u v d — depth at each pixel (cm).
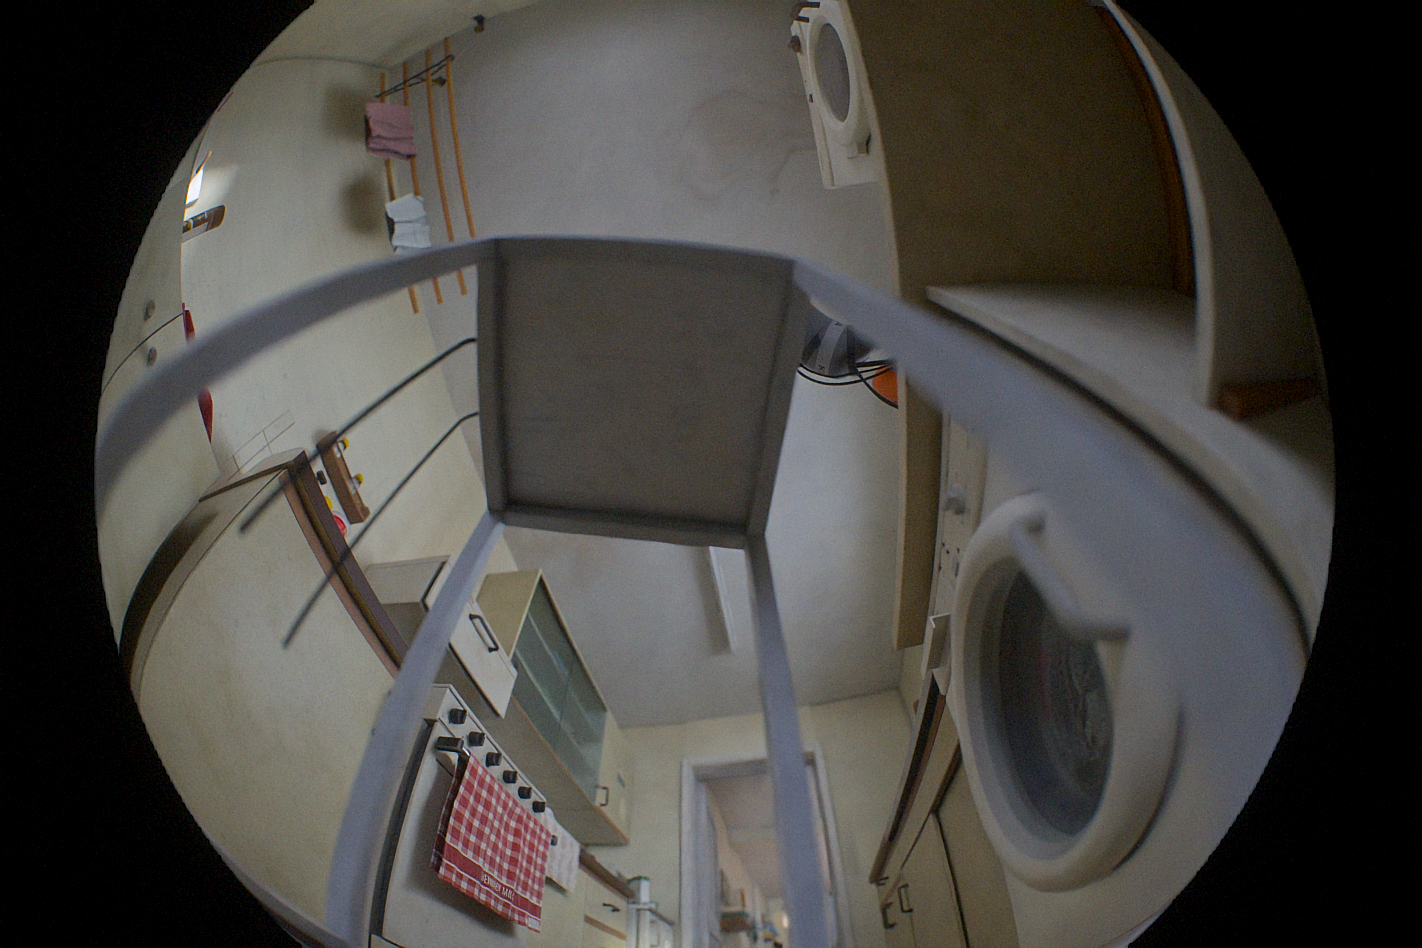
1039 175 50.5
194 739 26.6
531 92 157.0
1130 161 46.0
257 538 57.8
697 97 163.8
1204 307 18.8
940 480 73.1
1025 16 35.5
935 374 19.6
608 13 139.6
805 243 195.3
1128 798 20.0
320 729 61.1
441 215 180.1
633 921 165.2
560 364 57.2
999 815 44.3
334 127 111.8
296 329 19.5
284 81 63.6
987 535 47.5
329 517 76.3
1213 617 5.5
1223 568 5.7
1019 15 35.8
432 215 179.5
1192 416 20.9
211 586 43.8
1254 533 15.5
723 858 432.0
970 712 56.4
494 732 187.9
